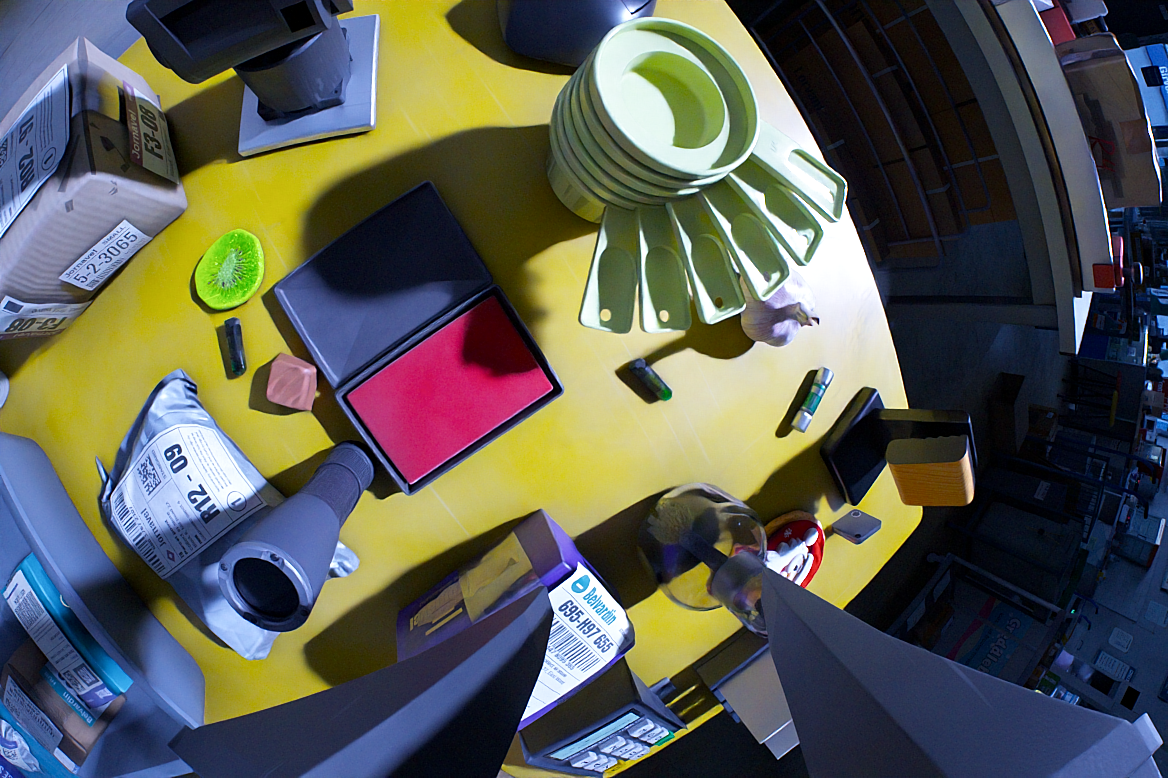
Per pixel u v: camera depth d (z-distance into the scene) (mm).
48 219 95
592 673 212
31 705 98
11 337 115
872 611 1515
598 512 273
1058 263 257
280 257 209
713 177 157
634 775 1350
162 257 188
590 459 267
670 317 197
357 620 249
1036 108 192
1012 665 998
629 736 280
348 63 180
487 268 236
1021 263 1542
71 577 144
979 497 1636
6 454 125
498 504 258
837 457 297
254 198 199
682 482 284
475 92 217
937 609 1417
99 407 187
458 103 216
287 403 209
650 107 159
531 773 306
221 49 91
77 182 99
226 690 233
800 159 158
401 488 228
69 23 83
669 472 280
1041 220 263
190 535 181
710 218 175
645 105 159
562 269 245
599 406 263
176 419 183
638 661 304
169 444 176
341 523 166
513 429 253
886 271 641
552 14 190
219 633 193
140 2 50
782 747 242
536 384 238
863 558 352
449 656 64
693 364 272
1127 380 1424
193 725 159
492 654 70
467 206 228
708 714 340
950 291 1337
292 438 225
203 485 181
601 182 175
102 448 190
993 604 1341
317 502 149
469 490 253
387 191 217
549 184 236
